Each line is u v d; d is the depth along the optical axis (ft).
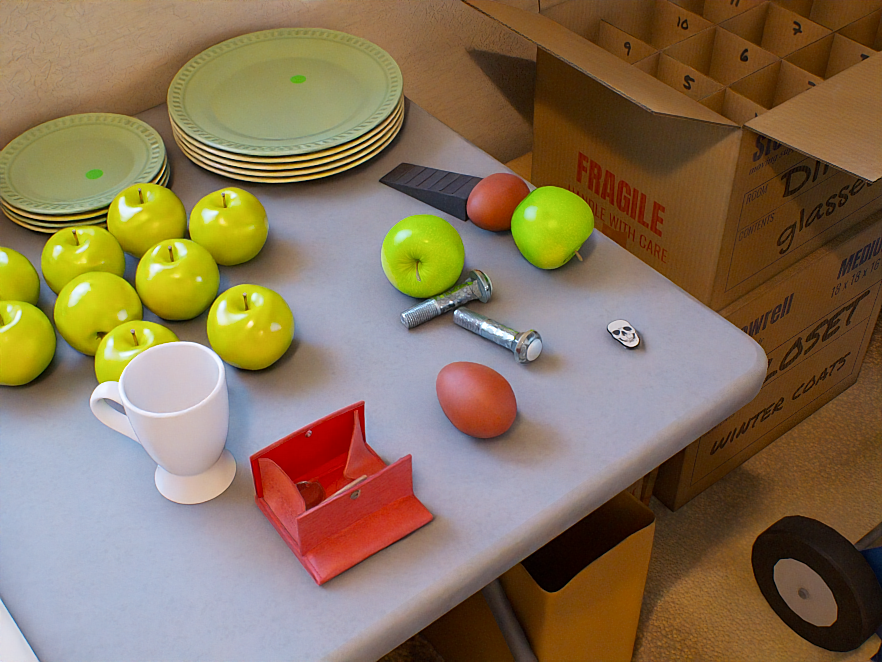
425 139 4.336
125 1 4.259
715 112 4.513
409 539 3.001
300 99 4.287
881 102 4.490
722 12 5.766
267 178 4.044
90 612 2.854
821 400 6.503
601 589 4.458
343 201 4.064
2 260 3.508
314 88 4.342
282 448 3.003
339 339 3.553
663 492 6.034
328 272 3.785
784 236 5.174
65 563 2.962
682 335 3.542
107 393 2.964
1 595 2.893
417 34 5.276
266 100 4.286
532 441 3.240
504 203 3.778
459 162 4.225
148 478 3.163
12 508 3.094
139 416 2.842
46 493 3.130
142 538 3.016
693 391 3.370
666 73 5.196
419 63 5.383
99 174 4.016
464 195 3.914
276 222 3.983
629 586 4.624
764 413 6.078
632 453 3.205
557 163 5.514
